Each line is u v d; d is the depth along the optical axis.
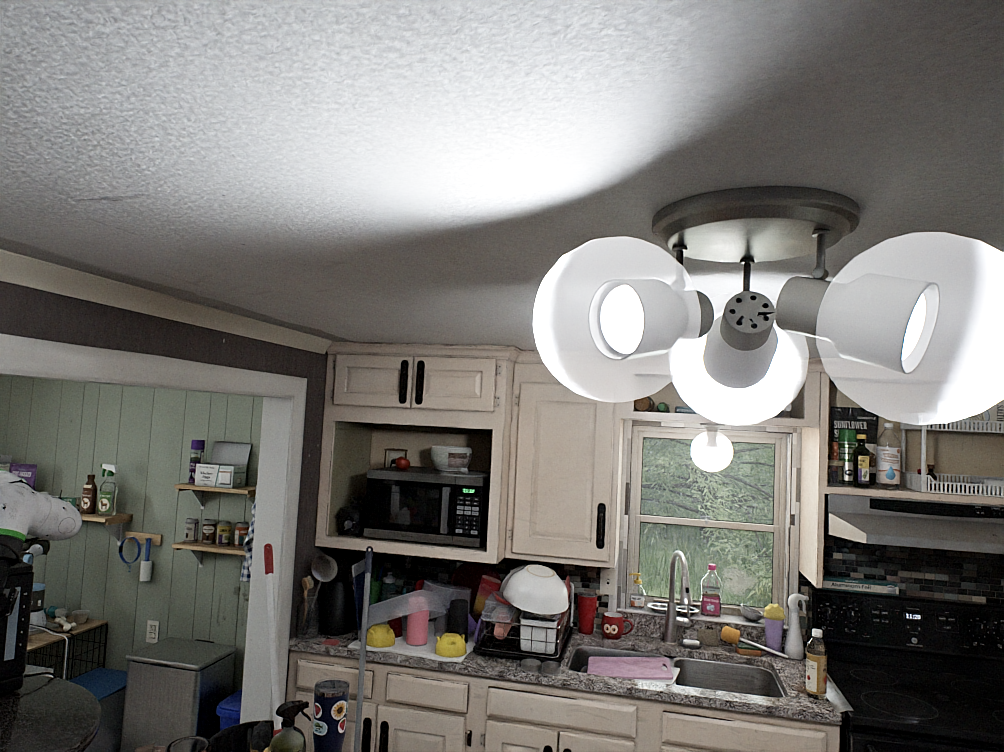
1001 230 0.963
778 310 0.895
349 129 0.735
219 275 1.587
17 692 1.717
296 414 2.699
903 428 2.755
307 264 1.421
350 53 0.579
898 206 0.887
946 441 2.791
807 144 0.713
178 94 0.671
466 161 0.809
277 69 0.612
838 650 2.751
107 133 0.778
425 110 0.680
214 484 3.368
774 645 2.802
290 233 1.179
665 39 0.534
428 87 0.632
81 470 3.726
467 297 1.712
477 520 2.760
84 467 3.723
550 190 0.895
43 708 1.636
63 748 1.454
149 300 1.875
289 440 2.671
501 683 2.524
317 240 1.218
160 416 3.641
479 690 2.540
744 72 0.577
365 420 2.891
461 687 2.533
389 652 2.624
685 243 0.993
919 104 0.616
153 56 0.600
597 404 2.793
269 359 2.514
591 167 0.808
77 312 1.670
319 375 2.895
